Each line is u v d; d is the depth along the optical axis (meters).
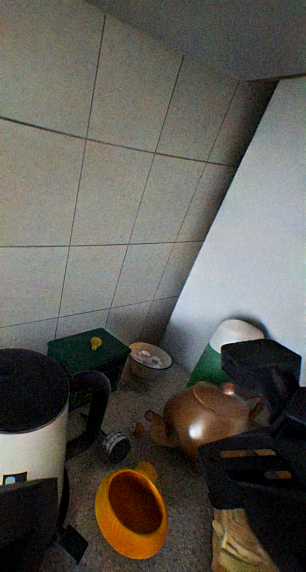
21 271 0.472
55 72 0.358
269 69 0.454
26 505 0.071
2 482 0.268
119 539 0.332
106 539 0.350
